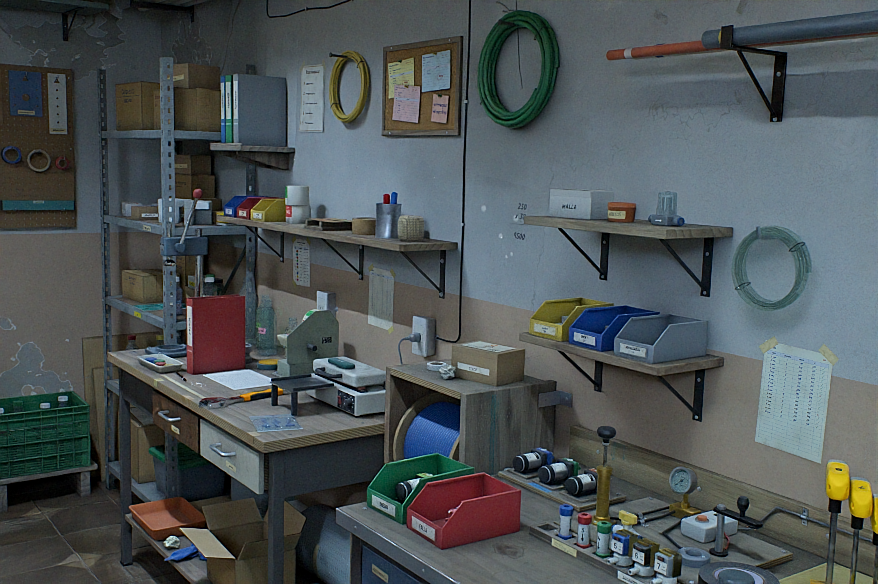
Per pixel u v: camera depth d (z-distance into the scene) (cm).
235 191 398.6
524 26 241.3
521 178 251.5
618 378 227.4
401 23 292.4
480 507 184.7
